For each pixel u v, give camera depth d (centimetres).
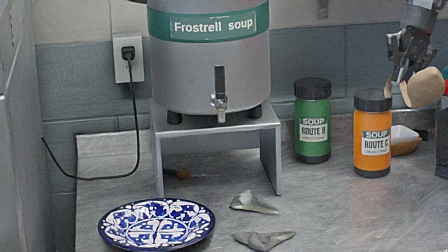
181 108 209.7
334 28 246.2
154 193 224.6
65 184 251.0
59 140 246.8
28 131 201.8
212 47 203.4
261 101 213.9
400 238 197.7
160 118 219.6
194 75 205.9
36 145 218.7
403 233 199.8
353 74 251.1
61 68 240.5
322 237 200.0
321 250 194.5
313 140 235.4
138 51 236.4
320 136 235.3
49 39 237.5
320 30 245.9
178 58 205.8
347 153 243.4
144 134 247.3
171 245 191.9
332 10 244.6
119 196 223.7
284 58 247.2
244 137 239.5
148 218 208.8
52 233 243.0
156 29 207.7
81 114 245.2
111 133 246.3
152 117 220.5
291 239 199.8
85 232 206.2
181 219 207.3
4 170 168.0
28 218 186.1
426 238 197.0
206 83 206.1
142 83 244.6
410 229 201.4
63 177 250.3
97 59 240.9
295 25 244.6
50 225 239.0
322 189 223.1
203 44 203.2
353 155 242.0
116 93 244.6
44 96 242.3
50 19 235.9
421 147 245.1
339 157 241.1
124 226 204.5
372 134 223.8
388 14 246.8
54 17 235.8
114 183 231.0
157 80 212.8
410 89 183.6
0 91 163.5
